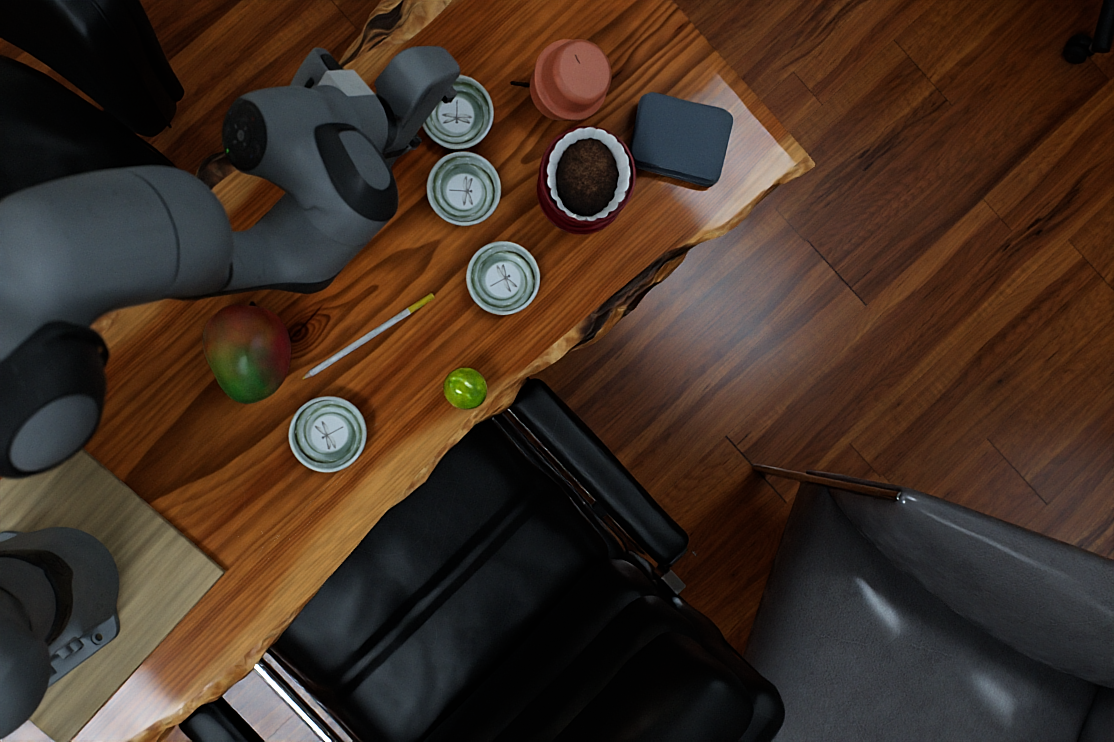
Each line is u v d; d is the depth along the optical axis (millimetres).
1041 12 2177
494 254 1280
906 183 2138
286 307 1267
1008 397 2136
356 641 1503
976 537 1374
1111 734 1548
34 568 1080
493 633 1520
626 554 1629
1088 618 1408
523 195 1298
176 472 1248
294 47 2044
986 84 2161
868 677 1588
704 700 1093
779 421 2094
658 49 1321
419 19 1299
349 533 1262
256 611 1249
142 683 1235
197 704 1243
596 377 2066
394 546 1507
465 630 1514
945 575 1450
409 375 1276
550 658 1382
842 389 2108
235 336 1177
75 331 722
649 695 1129
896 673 1587
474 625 1516
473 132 1286
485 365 1285
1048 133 2167
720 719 1092
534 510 1546
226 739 1314
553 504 1553
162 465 1247
